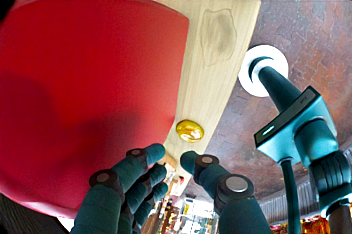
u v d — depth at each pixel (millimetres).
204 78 245
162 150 98
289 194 299
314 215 957
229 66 212
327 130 200
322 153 195
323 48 454
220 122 1390
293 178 331
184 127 336
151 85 123
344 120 679
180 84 270
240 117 1264
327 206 100
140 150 87
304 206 1450
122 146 99
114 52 56
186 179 645
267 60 690
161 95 166
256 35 690
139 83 97
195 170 90
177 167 562
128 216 56
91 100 52
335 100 649
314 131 233
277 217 2098
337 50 358
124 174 60
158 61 118
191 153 103
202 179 78
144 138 149
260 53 743
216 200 63
